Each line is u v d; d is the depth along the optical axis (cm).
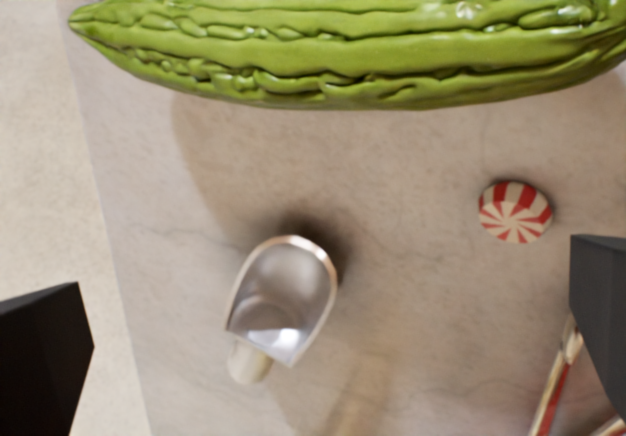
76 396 9.9
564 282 31.0
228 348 51.4
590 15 18.4
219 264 42.6
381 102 22.3
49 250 107.8
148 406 70.1
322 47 22.1
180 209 39.8
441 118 27.0
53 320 9.4
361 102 22.6
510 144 26.5
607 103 23.5
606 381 9.0
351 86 22.3
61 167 114.9
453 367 40.3
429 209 31.1
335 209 33.9
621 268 8.2
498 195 27.6
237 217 38.0
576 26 18.6
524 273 31.7
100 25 27.1
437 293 35.6
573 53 19.0
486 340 36.9
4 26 127.9
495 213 28.0
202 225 40.1
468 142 27.3
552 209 28.1
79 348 10.1
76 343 10.0
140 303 51.9
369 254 35.5
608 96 23.3
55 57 125.5
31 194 112.1
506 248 31.0
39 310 9.0
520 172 27.4
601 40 18.9
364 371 45.3
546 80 19.8
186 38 24.8
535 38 19.0
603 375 9.1
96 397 97.9
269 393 54.6
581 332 9.9
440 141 27.9
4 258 106.6
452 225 31.3
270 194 35.2
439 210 30.9
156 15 25.6
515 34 19.2
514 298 33.3
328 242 36.2
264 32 23.4
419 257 34.0
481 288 33.8
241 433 64.5
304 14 22.5
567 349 30.4
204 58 24.6
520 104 25.0
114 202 42.3
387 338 41.0
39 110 119.8
